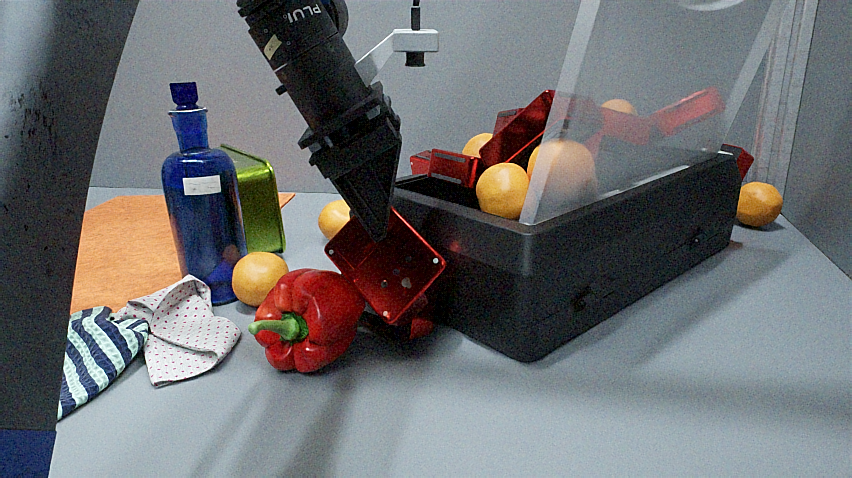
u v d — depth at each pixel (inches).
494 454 15.31
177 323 22.12
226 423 16.99
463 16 34.40
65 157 5.89
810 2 28.85
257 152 40.73
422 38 17.89
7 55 5.43
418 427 16.47
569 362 19.27
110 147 43.48
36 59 5.58
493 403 17.36
